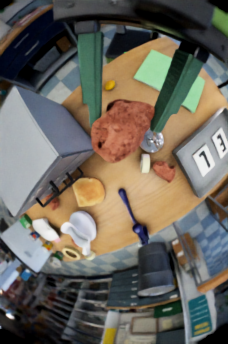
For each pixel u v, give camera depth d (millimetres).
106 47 817
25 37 248
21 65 512
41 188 194
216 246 1224
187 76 51
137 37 536
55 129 173
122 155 90
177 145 309
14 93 126
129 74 276
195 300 341
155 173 341
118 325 498
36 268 873
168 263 962
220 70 587
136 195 368
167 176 303
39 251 1122
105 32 725
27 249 920
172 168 298
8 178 172
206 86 231
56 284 1925
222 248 1219
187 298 442
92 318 695
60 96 1057
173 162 324
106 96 307
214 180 292
